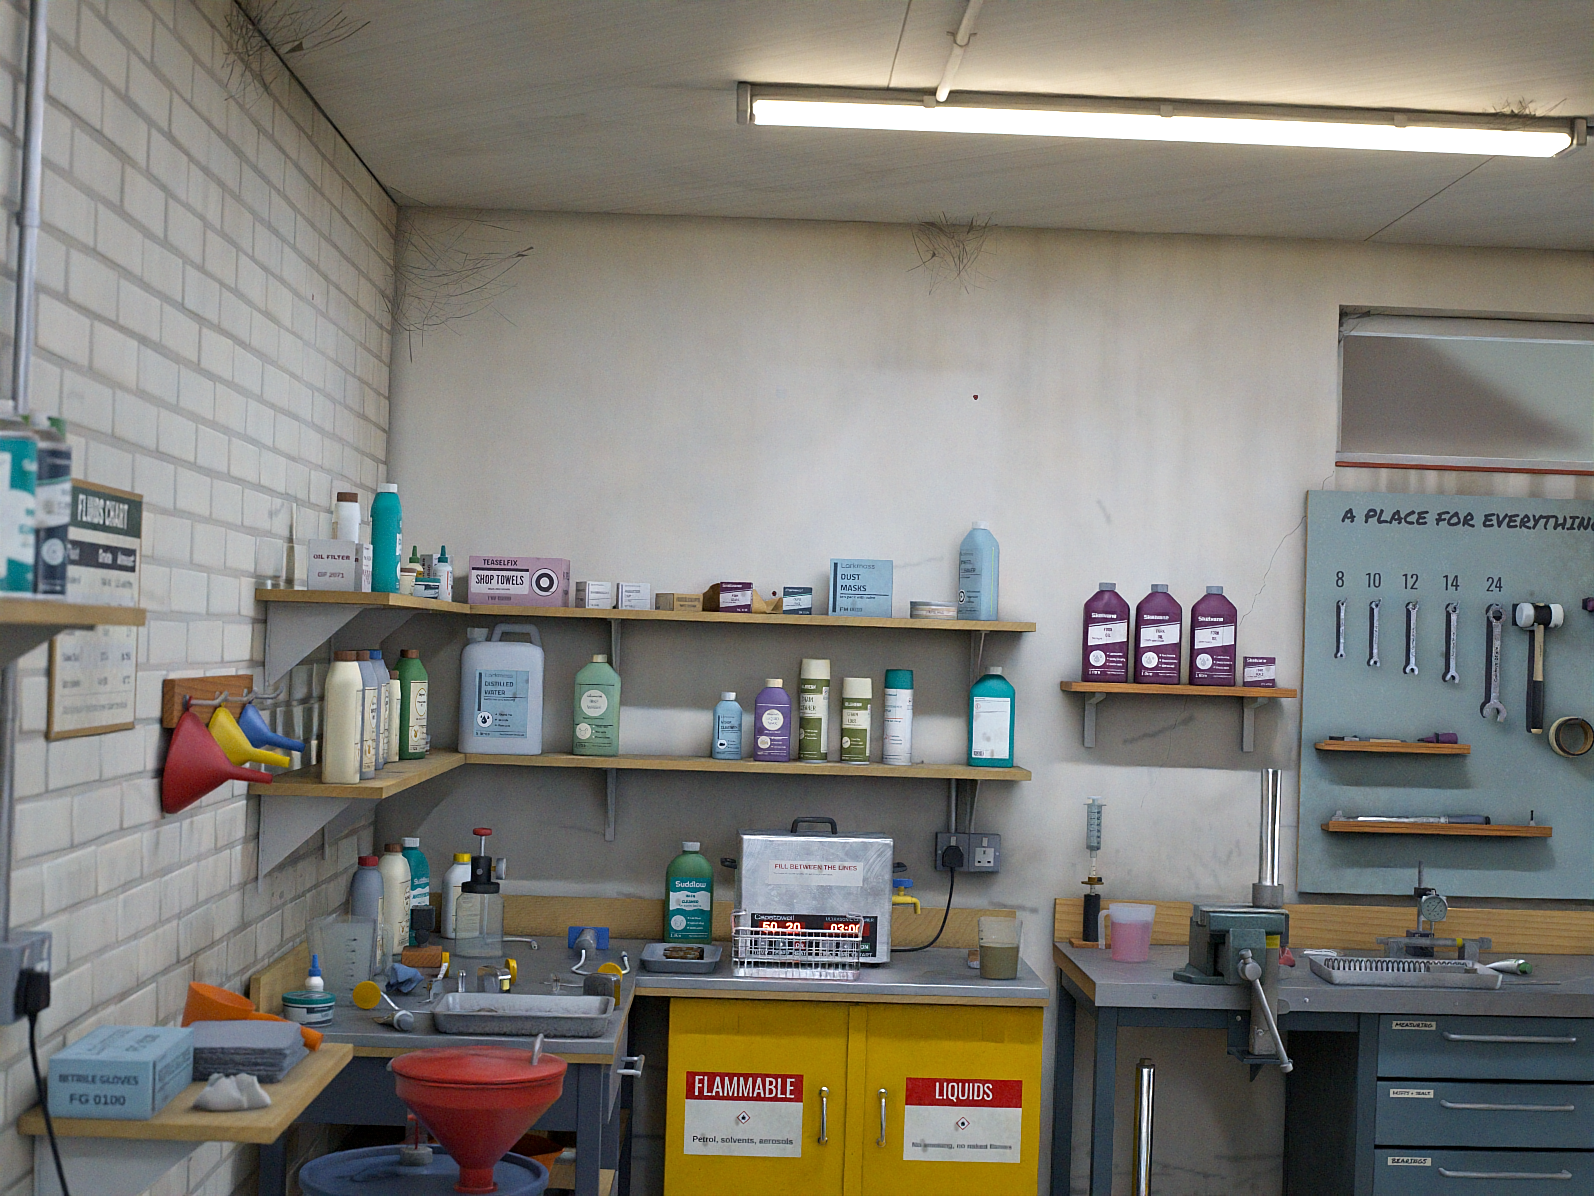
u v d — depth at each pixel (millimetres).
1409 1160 4596
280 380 3981
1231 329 5250
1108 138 4306
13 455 2093
